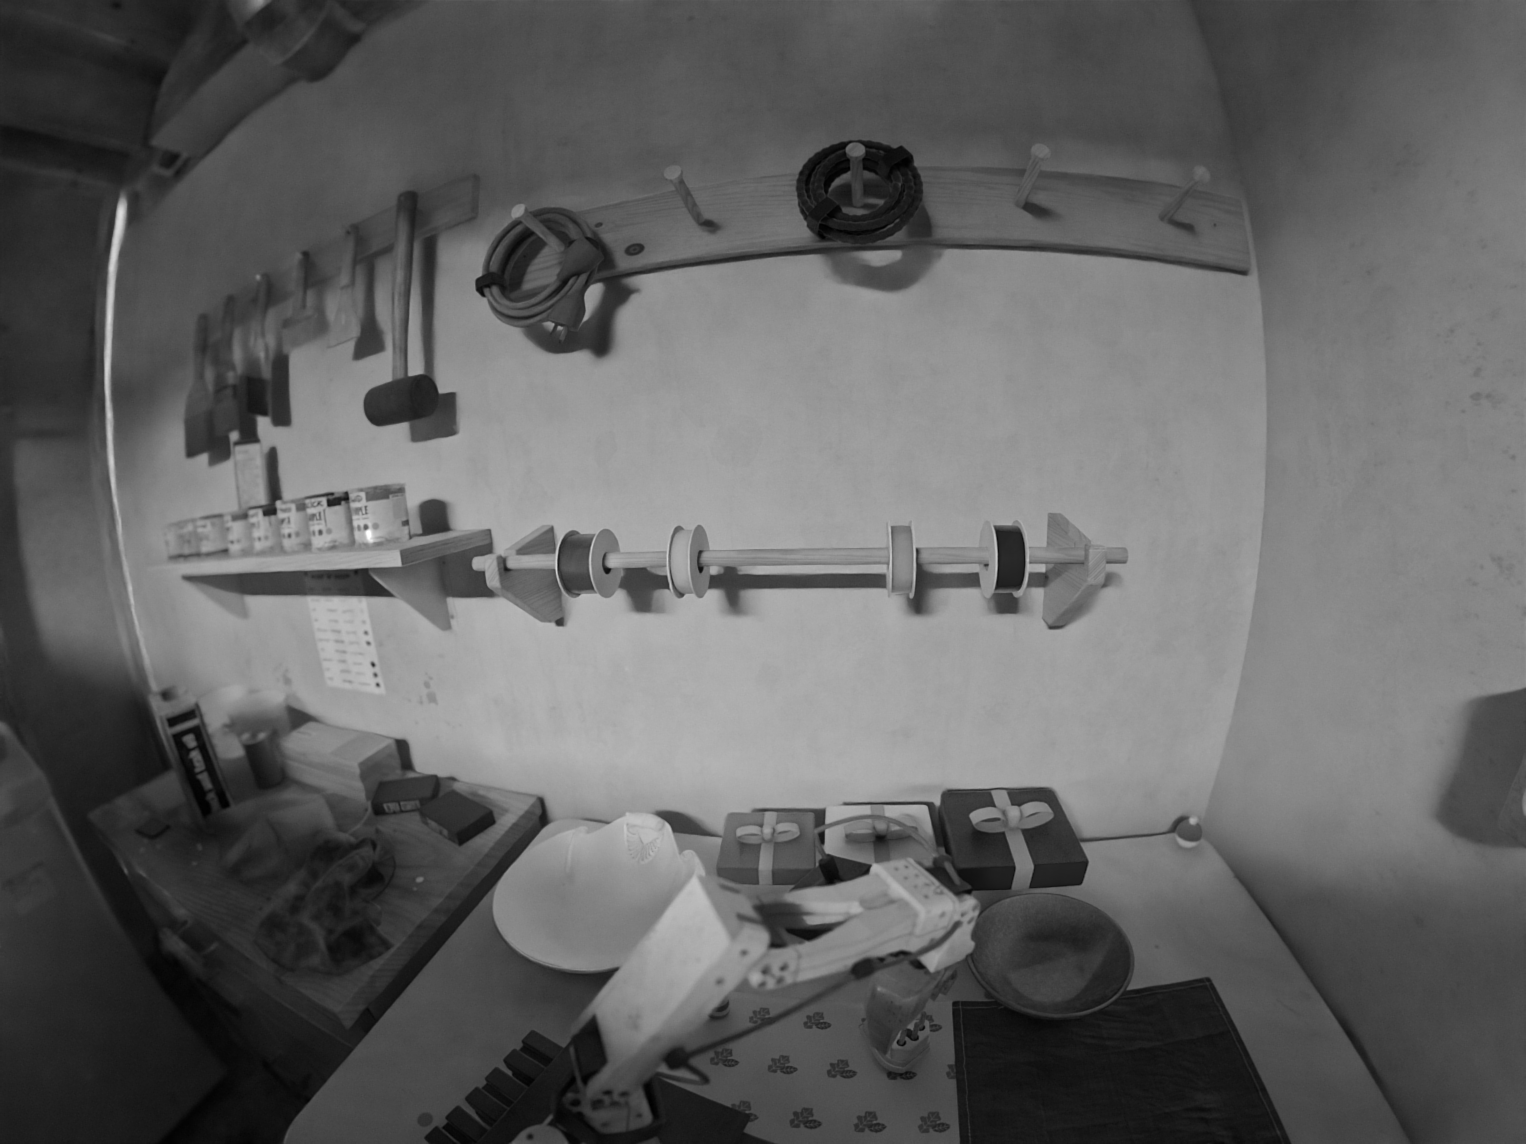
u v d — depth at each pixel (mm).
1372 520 320
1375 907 258
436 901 520
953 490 567
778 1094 334
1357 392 320
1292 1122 182
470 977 439
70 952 397
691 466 614
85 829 781
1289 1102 200
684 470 617
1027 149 459
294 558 560
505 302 534
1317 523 400
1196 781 578
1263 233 400
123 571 957
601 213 545
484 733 763
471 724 765
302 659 828
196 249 696
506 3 500
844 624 622
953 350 533
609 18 492
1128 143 429
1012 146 462
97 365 803
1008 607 582
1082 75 417
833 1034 390
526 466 652
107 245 731
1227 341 461
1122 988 328
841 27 456
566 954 474
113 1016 427
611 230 548
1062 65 419
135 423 841
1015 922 456
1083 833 624
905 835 545
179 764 528
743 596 637
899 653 618
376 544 572
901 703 630
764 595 632
